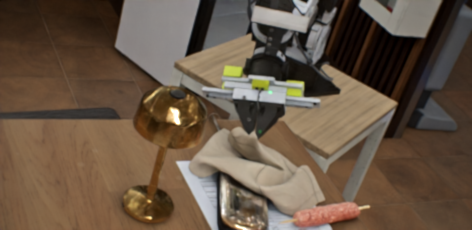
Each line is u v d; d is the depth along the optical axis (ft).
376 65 11.417
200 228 3.441
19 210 3.197
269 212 3.701
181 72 5.058
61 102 9.584
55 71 10.233
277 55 3.948
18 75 9.864
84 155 3.682
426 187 10.345
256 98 3.829
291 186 3.696
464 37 11.220
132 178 3.629
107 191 3.485
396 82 11.042
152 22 10.452
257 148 3.762
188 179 3.751
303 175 3.856
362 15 11.692
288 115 4.837
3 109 9.070
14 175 3.393
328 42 12.650
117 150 3.801
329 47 12.523
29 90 9.617
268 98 3.821
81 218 3.267
